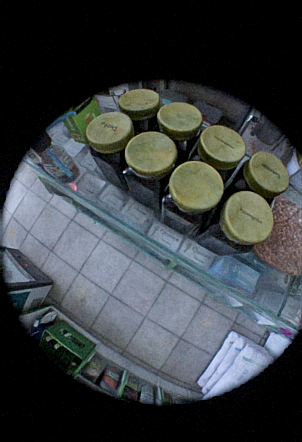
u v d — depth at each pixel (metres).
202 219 0.245
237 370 0.912
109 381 0.901
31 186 1.511
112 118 0.235
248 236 0.208
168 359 1.272
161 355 1.277
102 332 1.295
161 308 1.348
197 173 0.222
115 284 1.371
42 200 1.485
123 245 1.431
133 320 1.323
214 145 0.230
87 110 0.315
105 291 1.358
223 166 0.236
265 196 0.236
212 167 0.224
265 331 1.328
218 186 0.219
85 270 1.383
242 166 0.264
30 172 1.542
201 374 1.253
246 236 0.208
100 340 1.282
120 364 1.141
